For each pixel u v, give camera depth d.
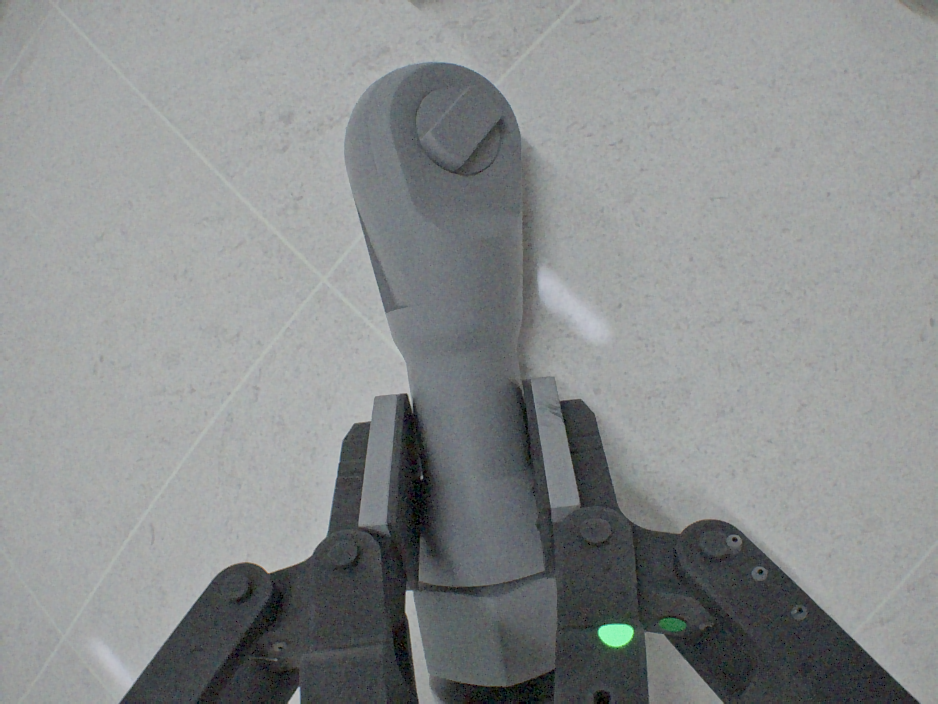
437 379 0.130
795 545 0.147
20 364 0.193
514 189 0.135
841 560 0.145
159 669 0.083
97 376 0.185
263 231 0.173
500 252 0.129
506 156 0.135
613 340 0.156
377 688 0.075
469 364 0.129
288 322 0.172
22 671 0.198
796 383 0.148
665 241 0.153
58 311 0.189
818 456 0.146
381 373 0.167
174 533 0.180
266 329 0.173
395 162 0.122
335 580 0.096
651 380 0.154
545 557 0.113
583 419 0.126
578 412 0.128
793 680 0.072
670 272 0.153
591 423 0.125
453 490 0.129
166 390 0.180
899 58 0.139
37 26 0.193
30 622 0.196
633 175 0.154
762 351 0.149
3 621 0.199
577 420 0.126
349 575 0.096
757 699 0.082
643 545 0.100
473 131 0.127
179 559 0.180
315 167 0.170
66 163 0.188
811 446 0.147
